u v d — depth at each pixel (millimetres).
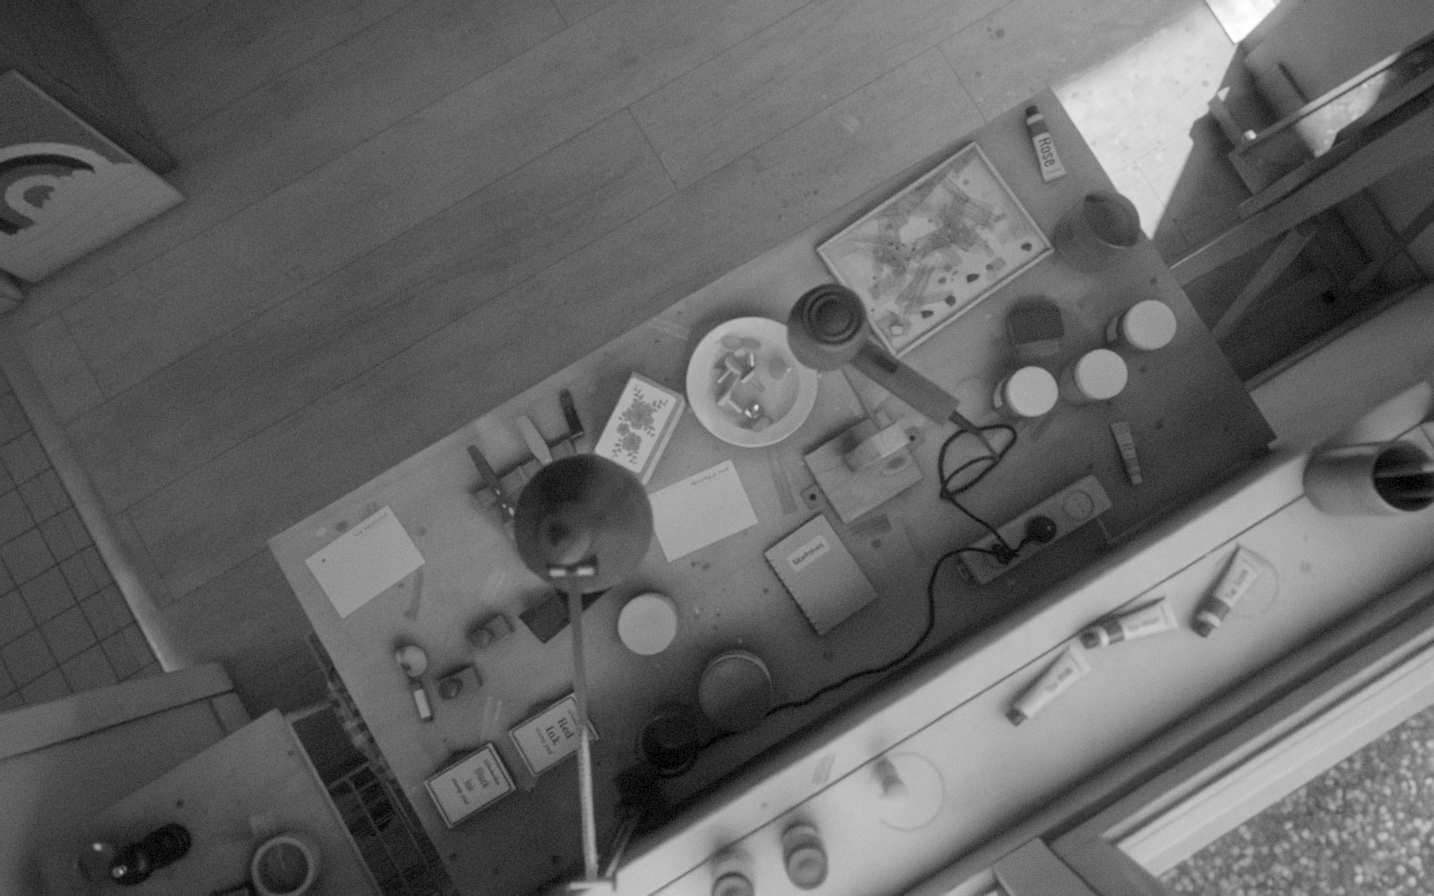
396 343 2228
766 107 2277
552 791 1398
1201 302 2235
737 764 1401
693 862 1111
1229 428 1444
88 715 1690
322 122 2275
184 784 1419
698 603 1422
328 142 2270
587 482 937
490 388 2218
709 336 1420
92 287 2240
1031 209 1475
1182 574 1139
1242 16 2291
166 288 2240
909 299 1454
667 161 2266
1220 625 1134
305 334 2230
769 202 2257
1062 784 1118
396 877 2122
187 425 2211
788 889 1108
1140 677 1129
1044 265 1467
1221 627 1134
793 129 2272
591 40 2292
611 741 1404
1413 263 2141
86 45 2131
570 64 2287
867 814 1115
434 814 1396
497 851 1391
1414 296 2074
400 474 1439
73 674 2162
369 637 1418
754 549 1429
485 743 1404
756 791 1118
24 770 1516
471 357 2225
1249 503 1147
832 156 2267
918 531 1431
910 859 1111
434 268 2243
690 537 1430
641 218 2254
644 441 1346
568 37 2293
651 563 1427
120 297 2238
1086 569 1411
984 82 2282
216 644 2167
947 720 1125
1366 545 1142
